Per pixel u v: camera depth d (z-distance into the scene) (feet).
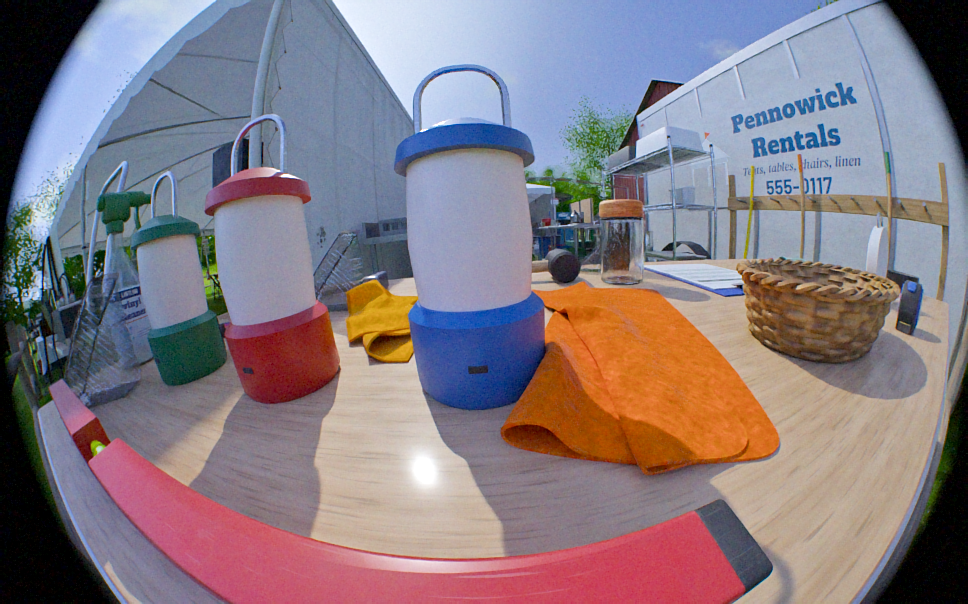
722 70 4.244
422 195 0.461
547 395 0.431
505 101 0.506
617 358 0.584
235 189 0.402
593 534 0.238
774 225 4.251
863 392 0.234
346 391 0.593
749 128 4.202
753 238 4.998
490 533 0.258
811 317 0.401
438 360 0.502
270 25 1.792
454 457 0.395
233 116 8.270
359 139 5.153
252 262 0.462
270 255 0.490
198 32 1.452
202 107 5.283
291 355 0.528
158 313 0.471
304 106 2.999
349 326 0.969
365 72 4.976
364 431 0.454
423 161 0.446
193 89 3.725
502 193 0.459
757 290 0.559
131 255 11.082
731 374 0.486
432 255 0.474
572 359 0.607
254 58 4.272
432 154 0.435
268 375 0.495
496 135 0.414
